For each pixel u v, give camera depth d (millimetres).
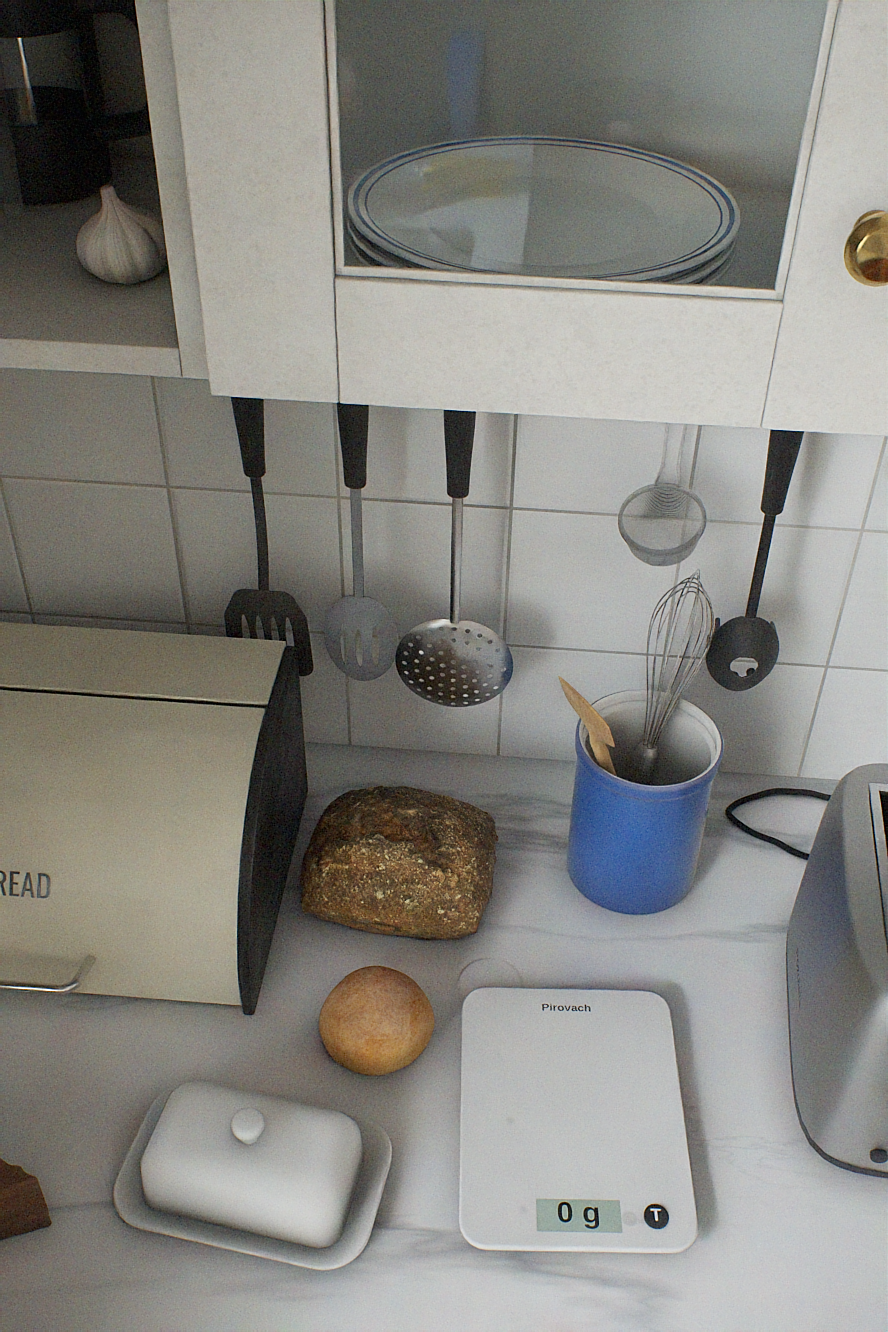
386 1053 1010
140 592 1221
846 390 680
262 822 1051
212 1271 913
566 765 1309
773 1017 1086
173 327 735
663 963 1125
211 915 1035
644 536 1140
